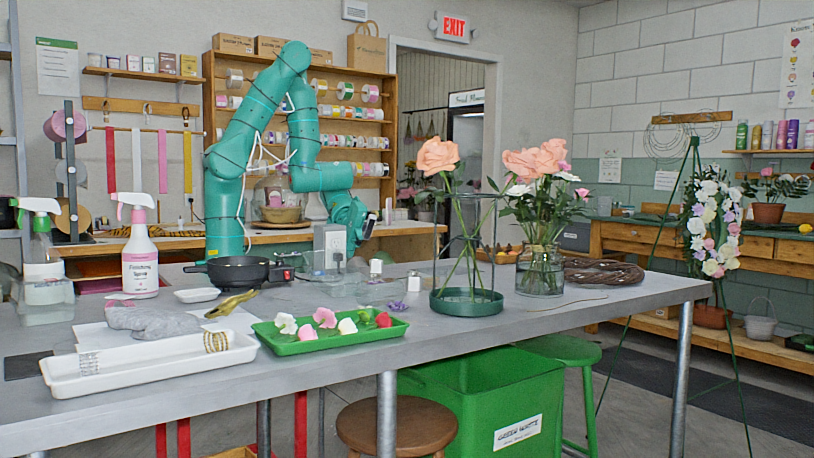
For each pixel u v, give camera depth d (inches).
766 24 152.52
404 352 41.95
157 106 123.12
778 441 103.43
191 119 128.25
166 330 40.86
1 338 41.34
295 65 70.35
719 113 162.73
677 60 172.89
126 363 36.37
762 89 154.05
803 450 100.23
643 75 182.26
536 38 189.97
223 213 71.17
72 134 92.05
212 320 44.35
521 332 49.27
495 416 61.16
